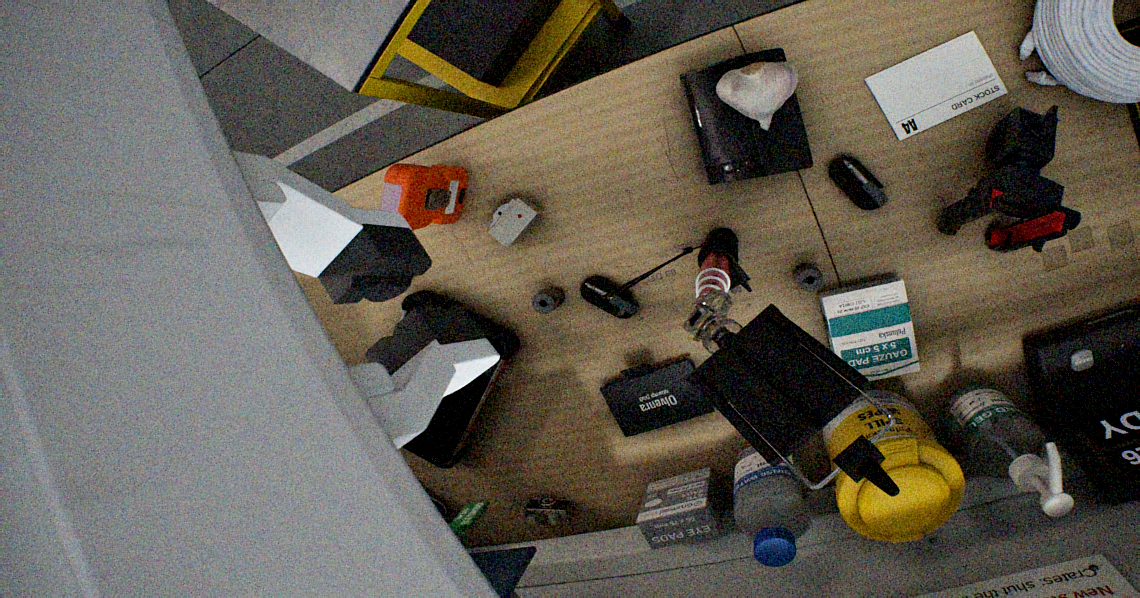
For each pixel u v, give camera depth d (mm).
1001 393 519
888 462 440
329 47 716
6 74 57
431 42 1169
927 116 505
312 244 111
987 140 494
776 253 578
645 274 483
